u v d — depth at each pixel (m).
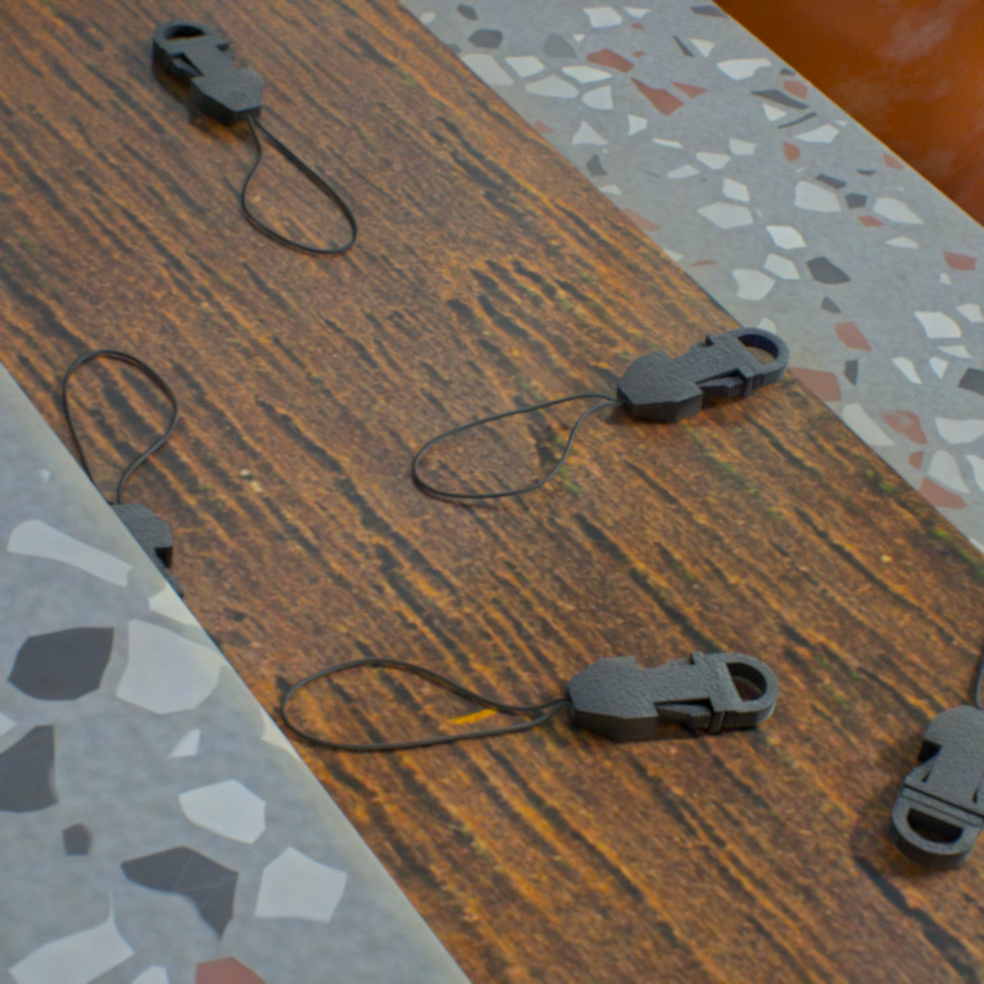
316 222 0.604
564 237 0.612
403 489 0.538
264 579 0.513
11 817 0.277
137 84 0.636
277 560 0.518
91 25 0.653
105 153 0.613
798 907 0.469
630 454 0.557
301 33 0.663
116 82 0.635
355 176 0.619
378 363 0.568
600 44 0.683
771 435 0.568
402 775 0.480
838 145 0.662
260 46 0.656
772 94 0.676
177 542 0.518
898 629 0.527
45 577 0.304
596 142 0.648
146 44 0.650
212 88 0.628
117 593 0.304
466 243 0.605
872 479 0.561
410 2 0.685
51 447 0.322
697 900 0.467
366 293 0.586
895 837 0.481
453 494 0.537
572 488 0.546
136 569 0.308
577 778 0.485
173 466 0.534
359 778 0.478
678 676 0.500
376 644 0.504
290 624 0.505
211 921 0.270
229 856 0.277
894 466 0.569
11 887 0.270
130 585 0.305
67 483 0.317
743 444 0.564
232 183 0.611
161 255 0.586
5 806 0.278
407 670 0.500
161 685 0.294
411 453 0.547
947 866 0.479
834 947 0.463
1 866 0.272
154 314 0.570
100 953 0.265
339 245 0.598
